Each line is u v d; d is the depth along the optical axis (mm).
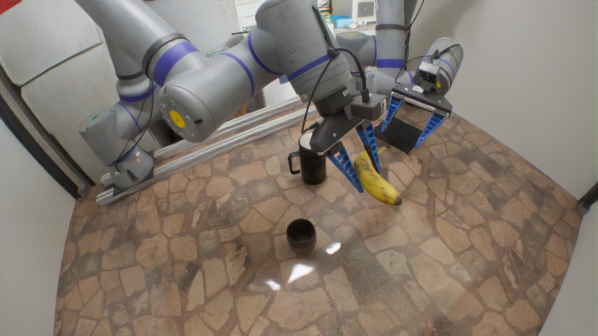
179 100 249
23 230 417
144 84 662
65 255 552
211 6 1465
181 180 798
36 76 869
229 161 851
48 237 517
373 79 589
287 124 969
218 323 431
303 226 570
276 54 315
